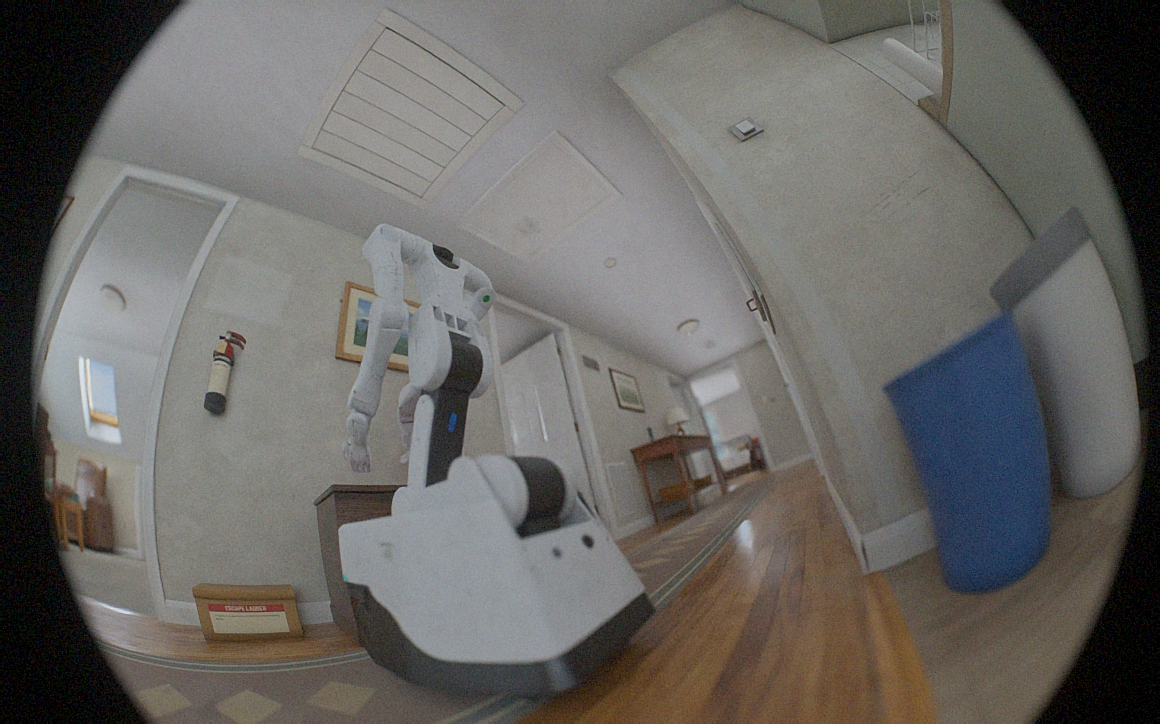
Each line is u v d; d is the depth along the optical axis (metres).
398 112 1.099
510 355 3.738
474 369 0.870
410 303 1.879
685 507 3.927
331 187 1.308
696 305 3.668
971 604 0.174
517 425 3.386
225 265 0.919
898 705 0.125
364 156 1.236
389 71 0.883
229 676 0.218
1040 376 0.197
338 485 0.823
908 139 0.467
